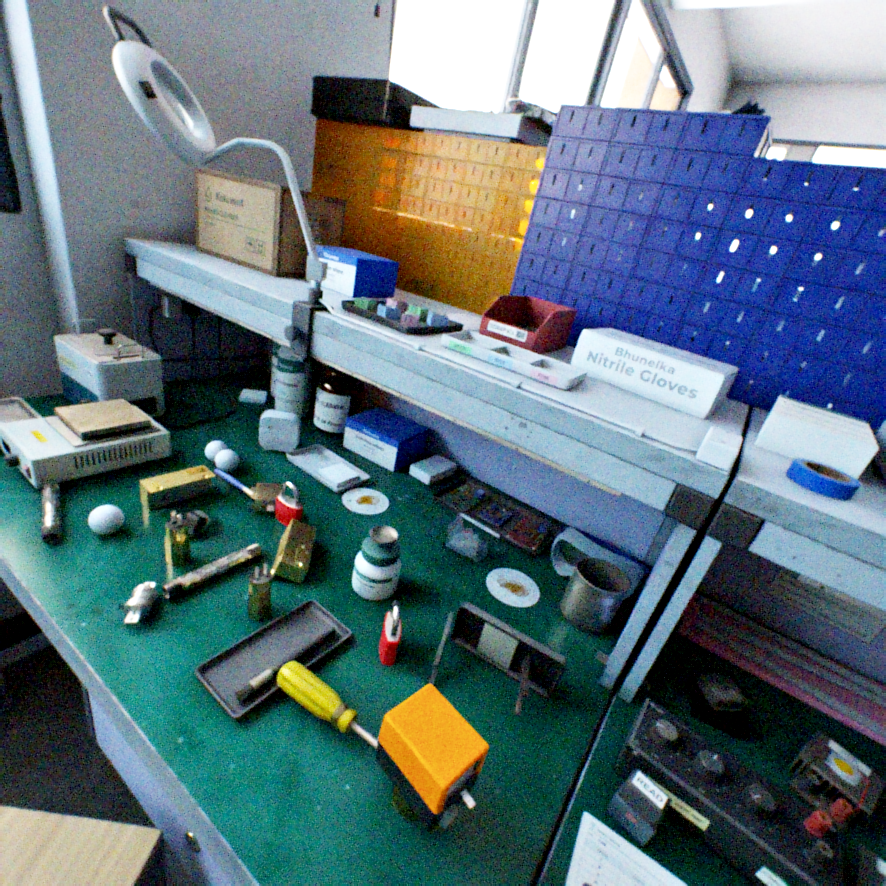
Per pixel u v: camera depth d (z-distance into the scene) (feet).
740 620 2.648
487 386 2.026
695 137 2.533
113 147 3.201
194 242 3.862
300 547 2.353
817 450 1.837
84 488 2.573
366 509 2.936
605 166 2.804
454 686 1.946
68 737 3.857
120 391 3.093
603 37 8.730
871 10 11.256
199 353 4.143
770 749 1.994
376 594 2.252
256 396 4.036
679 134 2.563
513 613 2.395
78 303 3.395
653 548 2.986
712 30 12.593
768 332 2.577
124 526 2.375
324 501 2.929
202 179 3.262
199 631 1.928
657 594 1.847
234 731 1.611
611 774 1.750
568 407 1.896
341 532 2.693
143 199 3.455
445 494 3.283
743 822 1.518
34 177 3.184
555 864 1.463
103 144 3.154
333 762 1.587
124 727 1.656
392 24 4.231
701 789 1.582
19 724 3.877
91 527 2.237
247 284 2.789
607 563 2.476
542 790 1.648
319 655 1.932
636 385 2.304
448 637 2.171
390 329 2.482
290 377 3.705
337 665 1.920
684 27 11.035
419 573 2.520
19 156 3.129
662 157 2.636
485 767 1.677
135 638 1.842
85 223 3.243
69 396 3.298
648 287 2.846
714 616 2.640
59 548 2.166
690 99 13.495
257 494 2.680
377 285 3.196
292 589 2.234
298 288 2.996
